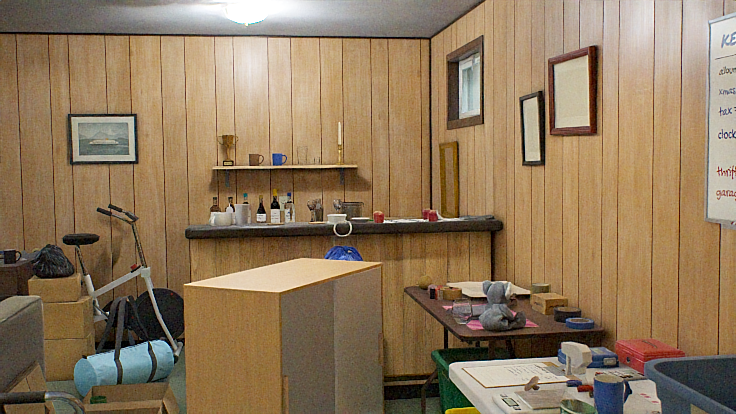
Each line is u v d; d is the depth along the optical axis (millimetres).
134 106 5808
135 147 5804
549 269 3718
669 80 2606
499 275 4494
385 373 4523
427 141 6170
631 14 2859
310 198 6054
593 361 2503
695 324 2481
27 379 3457
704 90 2404
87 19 5186
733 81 2242
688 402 1541
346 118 6059
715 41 2325
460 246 4547
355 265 3498
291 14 5094
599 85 3137
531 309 3492
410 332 4531
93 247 5824
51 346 5004
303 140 6018
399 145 6137
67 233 5789
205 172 5918
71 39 5710
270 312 2825
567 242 3495
